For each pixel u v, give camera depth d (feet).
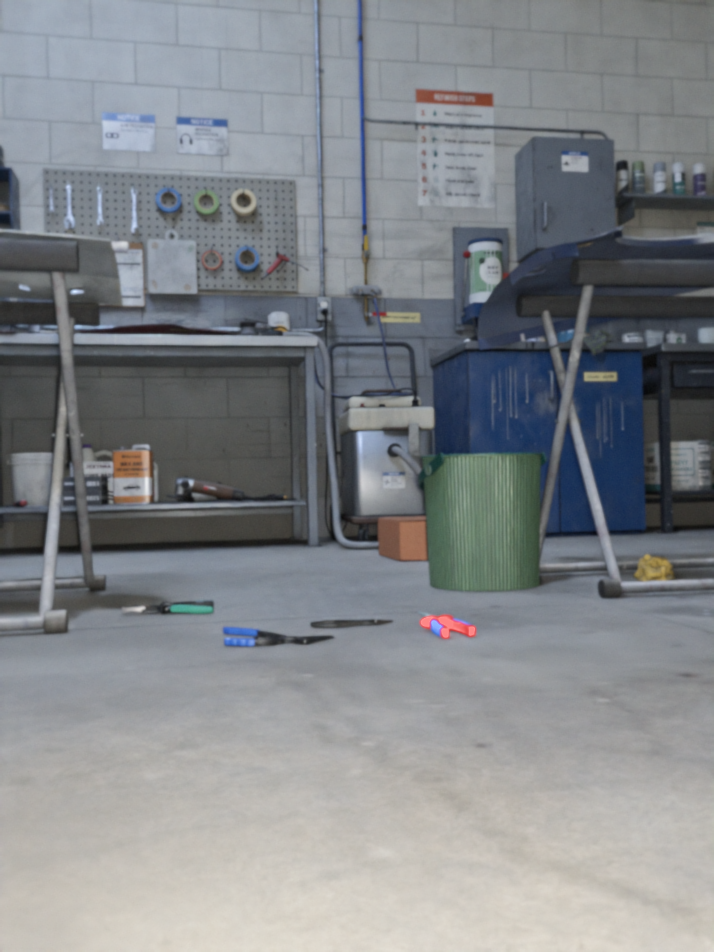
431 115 15.458
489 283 14.819
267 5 14.965
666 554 10.367
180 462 14.619
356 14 15.241
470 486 7.264
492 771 2.811
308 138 15.066
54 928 1.885
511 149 15.725
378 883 2.051
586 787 2.653
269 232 14.856
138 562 10.814
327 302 14.921
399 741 3.152
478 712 3.520
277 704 3.715
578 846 2.234
